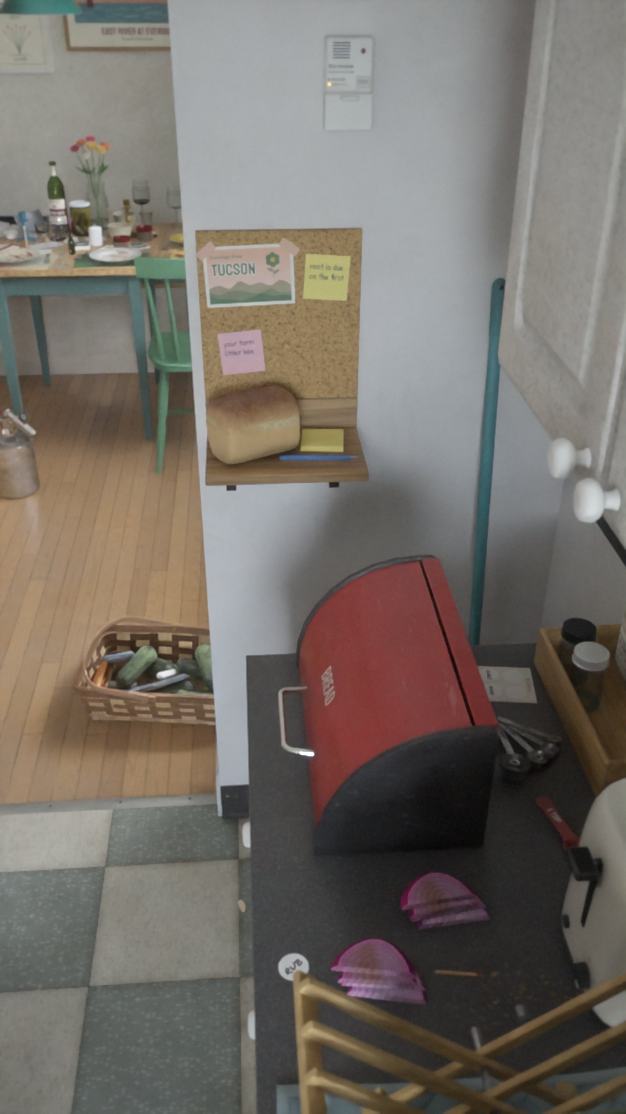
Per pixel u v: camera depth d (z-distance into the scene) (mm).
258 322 1676
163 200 4783
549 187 929
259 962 950
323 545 1943
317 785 1092
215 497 1866
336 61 1450
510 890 1026
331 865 1053
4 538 3449
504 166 1583
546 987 929
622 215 755
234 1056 1814
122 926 2058
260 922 990
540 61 942
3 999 1912
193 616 3040
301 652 1314
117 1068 1793
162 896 2125
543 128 959
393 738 1010
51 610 3065
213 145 1532
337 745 1071
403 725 1017
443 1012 906
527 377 1024
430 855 1066
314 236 1606
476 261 1662
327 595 1291
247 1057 1812
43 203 4748
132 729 2589
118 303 4669
